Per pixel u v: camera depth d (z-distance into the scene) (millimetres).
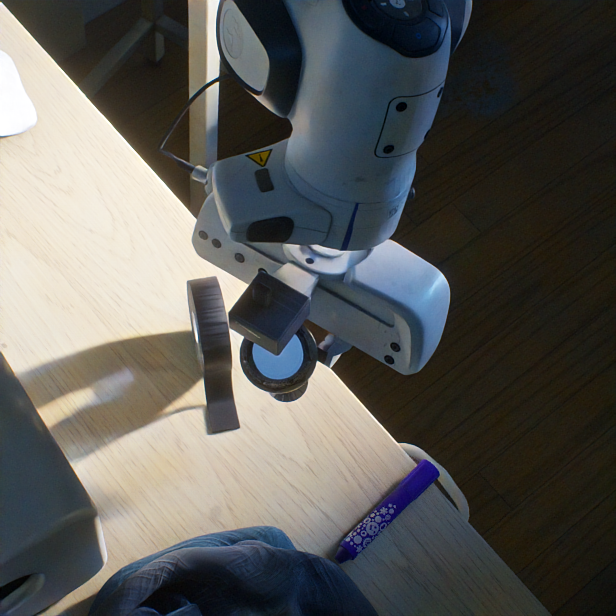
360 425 1185
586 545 2004
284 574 1024
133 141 2263
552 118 2343
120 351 1200
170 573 1025
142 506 1138
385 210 894
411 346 952
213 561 1025
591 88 2377
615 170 2304
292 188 897
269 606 1015
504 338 2147
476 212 2248
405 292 936
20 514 939
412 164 892
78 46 2315
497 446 2064
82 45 2321
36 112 1306
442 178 2273
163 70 2331
